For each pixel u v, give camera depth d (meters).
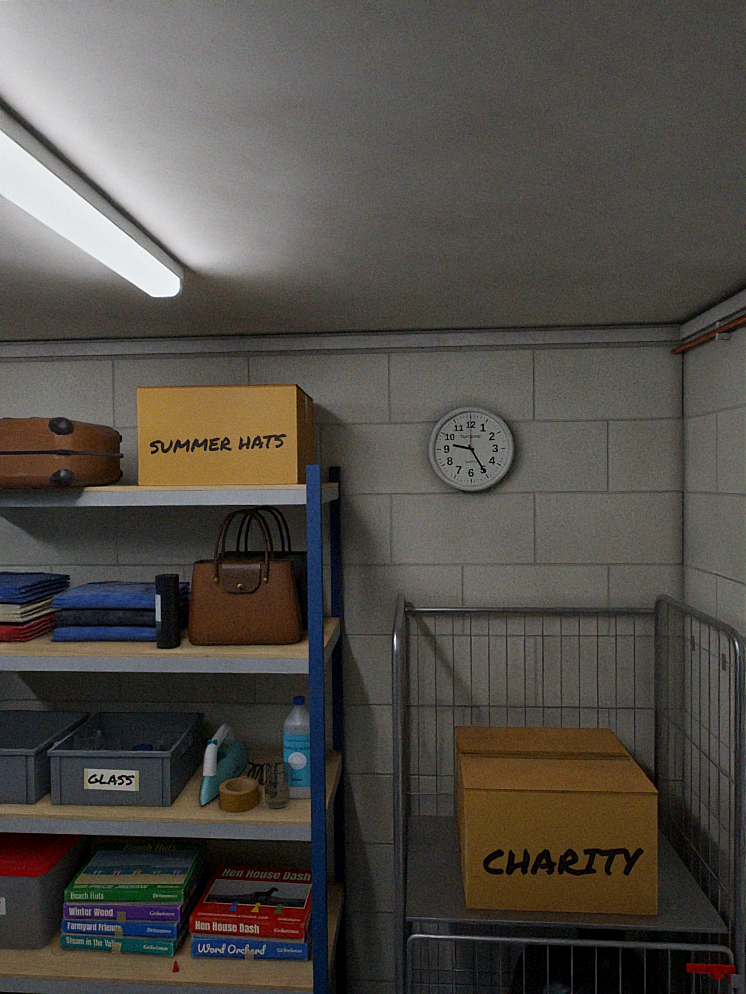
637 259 1.414
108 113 0.824
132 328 2.010
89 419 2.177
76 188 0.981
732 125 0.870
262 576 1.779
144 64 0.727
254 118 0.840
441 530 2.103
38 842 1.952
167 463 1.735
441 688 2.115
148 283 1.319
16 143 0.837
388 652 2.124
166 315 1.854
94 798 1.792
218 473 1.731
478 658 2.104
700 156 0.955
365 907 2.149
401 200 1.096
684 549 2.044
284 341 2.106
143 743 2.074
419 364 2.095
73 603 1.835
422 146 0.916
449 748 2.117
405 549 2.112
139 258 1.210
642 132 0.885
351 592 2.128
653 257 1.402
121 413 2.169
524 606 2.090
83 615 1.833
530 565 2.085
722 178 1.027
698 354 1.929
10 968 1.786
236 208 1.121
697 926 1.553
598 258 1.404
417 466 2.103
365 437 2.113
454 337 2.068
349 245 1.307
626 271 1.497
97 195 1.045
